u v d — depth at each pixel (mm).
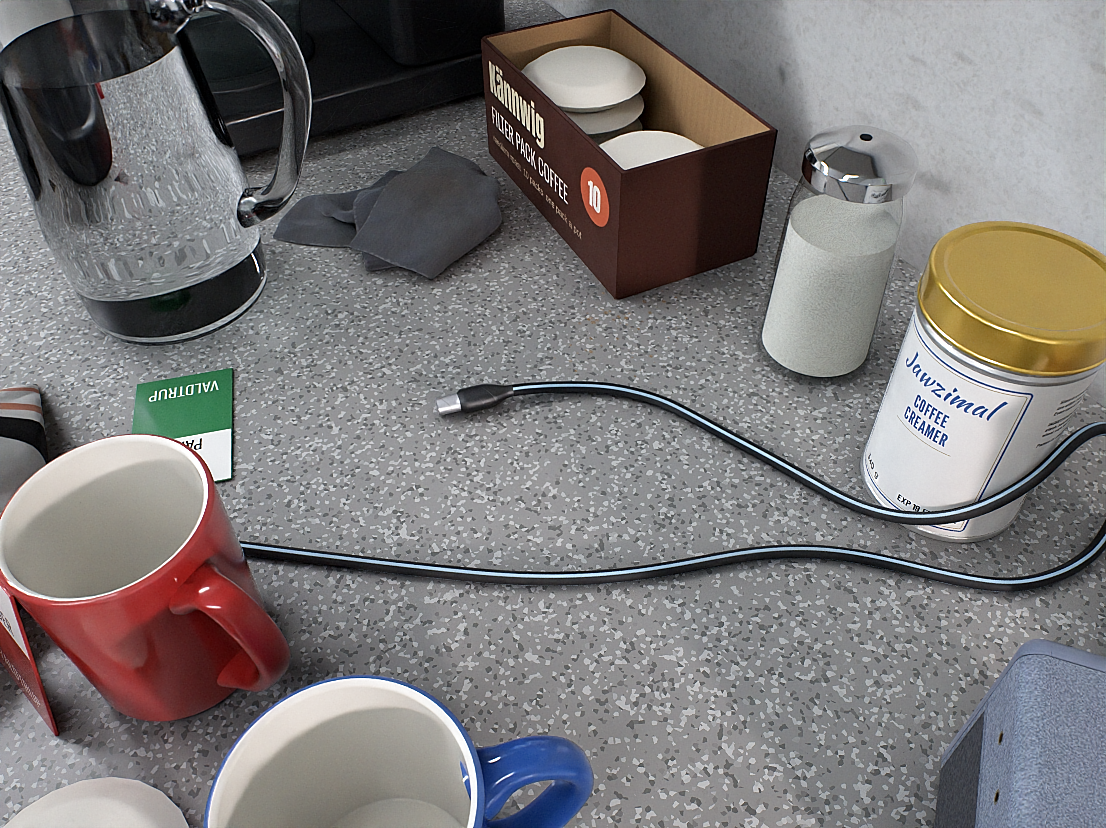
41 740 367
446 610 408
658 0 761
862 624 400
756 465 465
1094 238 488
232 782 264
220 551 339
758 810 344
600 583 413
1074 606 404
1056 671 278
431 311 554
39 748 364
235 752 265
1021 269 367
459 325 544
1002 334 342
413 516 445
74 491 357
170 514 386
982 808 280
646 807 346
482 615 406
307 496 455
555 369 517
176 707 362
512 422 488
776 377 509
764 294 561
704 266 573
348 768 317
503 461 469
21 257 601
